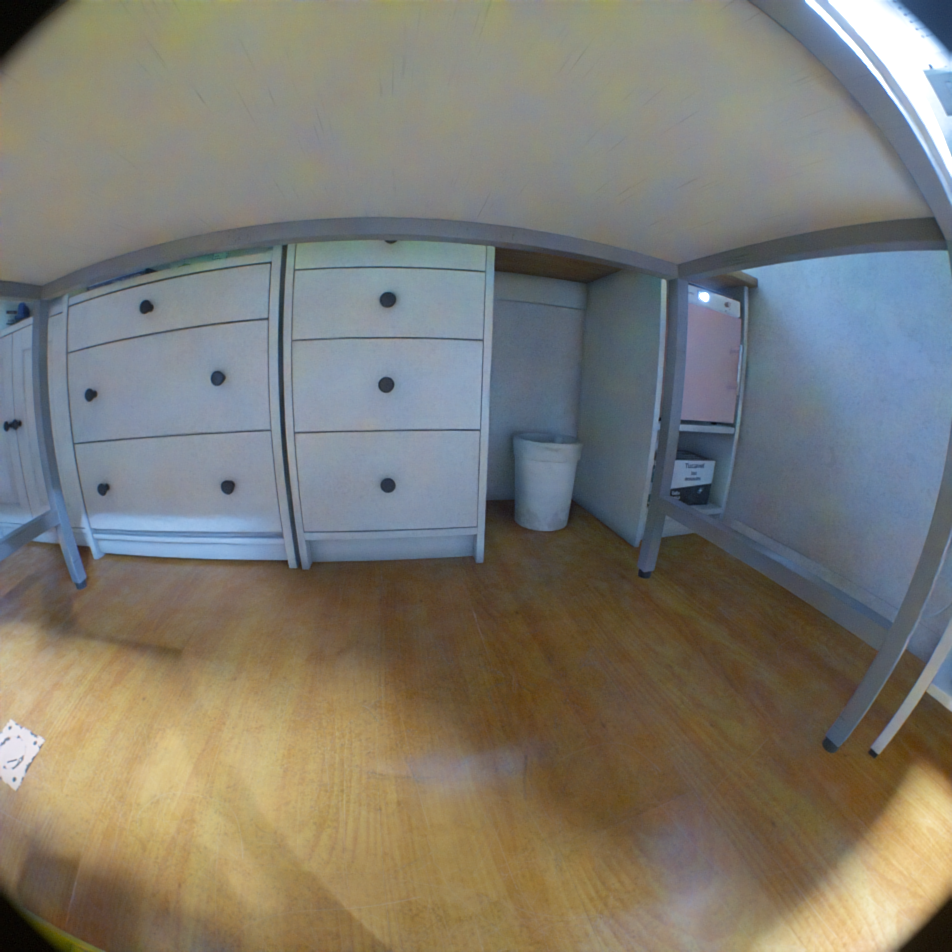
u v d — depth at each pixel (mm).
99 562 695
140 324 608
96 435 639
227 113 195
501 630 672
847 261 536
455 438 833
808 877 130
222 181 321
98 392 615
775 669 493
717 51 114
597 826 293
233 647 544
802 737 336
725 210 375
